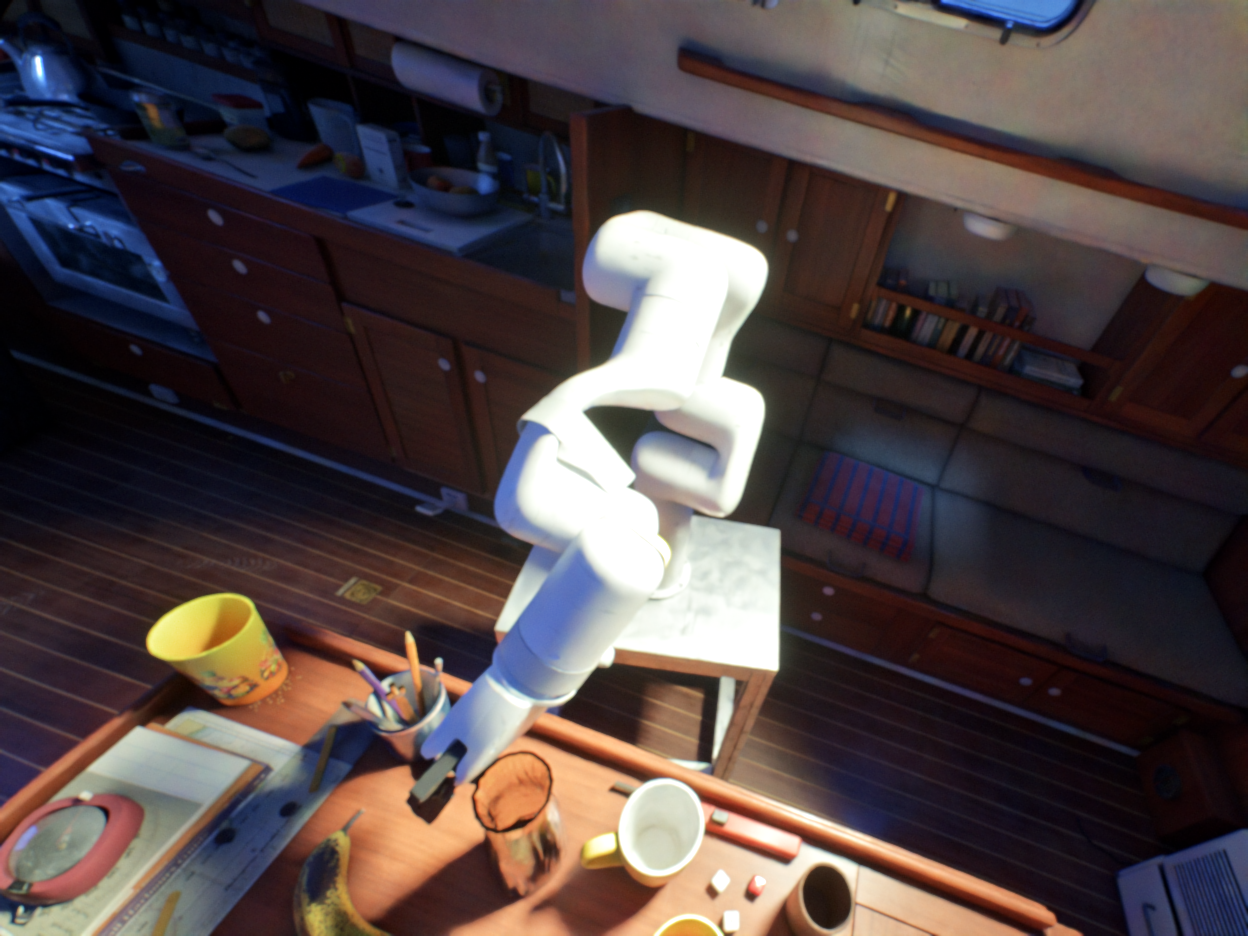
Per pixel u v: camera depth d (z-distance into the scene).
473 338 1.388
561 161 1.373
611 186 1.155
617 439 1.662
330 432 1.770
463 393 1.501
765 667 0.905
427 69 1.319
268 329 1.546
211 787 0.575
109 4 1.696
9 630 1.337
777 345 1.701
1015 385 1.627
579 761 0.689
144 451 1.784
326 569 1.603
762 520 1.562
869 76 0.975
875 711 1.624
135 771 0.574
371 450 1.771
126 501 1.642
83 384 1.940
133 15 1.754
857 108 0.974
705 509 0.796
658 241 0.523
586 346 1.283
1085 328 1.697
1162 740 1.640
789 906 0.599
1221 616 1.623
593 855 0.541
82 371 1.956
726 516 1.563
